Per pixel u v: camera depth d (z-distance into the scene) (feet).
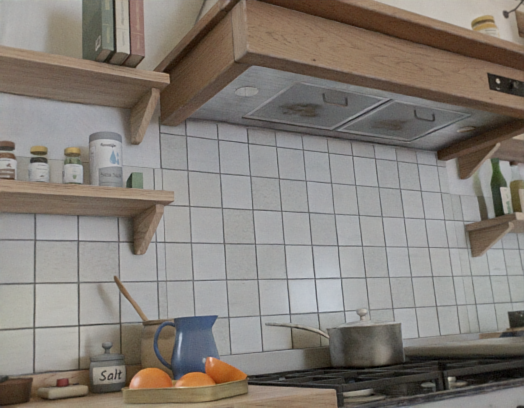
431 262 7.035
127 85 4.934
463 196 7.596
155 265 5.250
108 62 4.704
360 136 6.695
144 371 3.568
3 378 3.204
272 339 5.694
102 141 4.734
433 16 6.042
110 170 4.700
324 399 3.323
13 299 4.589
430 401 3.788
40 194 4.241
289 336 5.799
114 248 5.091
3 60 4.361
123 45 4.562
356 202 6.629
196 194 5.613
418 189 7.193
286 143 6.303
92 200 4.523
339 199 6.513
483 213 7.723
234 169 5.895
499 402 4.153
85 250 4.959
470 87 5.505
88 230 5.009
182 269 5.371
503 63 5.825
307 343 5.890
